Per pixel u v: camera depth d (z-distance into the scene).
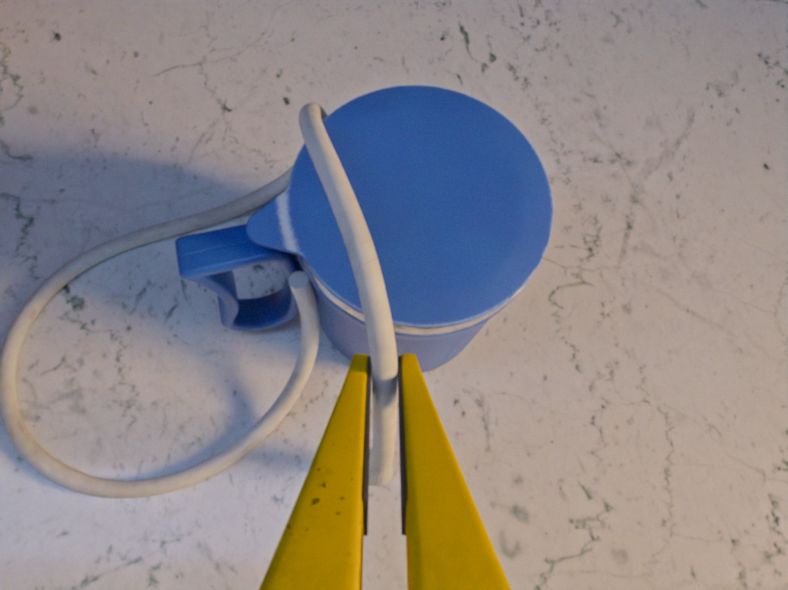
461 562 0.123
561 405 0.288
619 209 0.321
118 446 0.270
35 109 0.317
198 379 0.281
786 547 0.275
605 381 0.292
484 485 0.274
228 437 0.274
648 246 0.316
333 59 0.338
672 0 0.366
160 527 0.261
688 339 0.302
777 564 0.272
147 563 0.256
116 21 0.336
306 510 0.133
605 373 0.294
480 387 0.288
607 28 0.356
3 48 0.327
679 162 0.332
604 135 0.334
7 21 0.332
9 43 0.328
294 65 0.335
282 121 0.324
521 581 0.263
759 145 0.338
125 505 0.263
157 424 0.273
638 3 0.363
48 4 0.337
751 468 0.284
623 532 0.272
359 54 0.340
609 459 0.281
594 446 0.283
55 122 0.316
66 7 0.337
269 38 0.339
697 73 0.351
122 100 0.322
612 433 0.285
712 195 0.327
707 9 0.365
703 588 0.267
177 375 0.281
